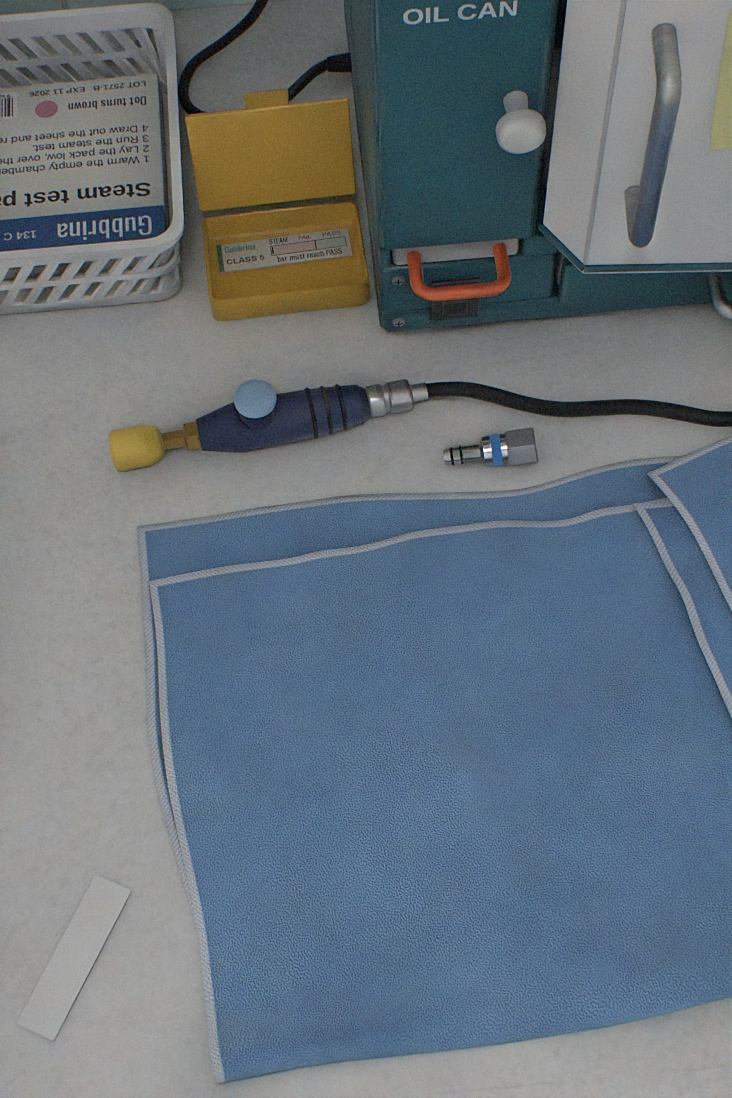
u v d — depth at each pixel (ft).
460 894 2.494
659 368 2.938
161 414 2.922
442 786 2.565
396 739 2.612
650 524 2.753
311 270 3.048
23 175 3.075
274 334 2.995
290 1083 2.385
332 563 2.755
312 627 2.706
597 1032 2.406
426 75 2.360
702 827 2.524
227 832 2.549
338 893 2.500
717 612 2.674
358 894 2.498
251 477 2.857
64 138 3.114
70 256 2.845
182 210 2.876
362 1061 2.396
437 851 2.525
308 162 2.984
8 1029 2.432
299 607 2.725
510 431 2.813
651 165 2.279
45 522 2.827
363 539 2.789
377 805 2.561
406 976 2.439
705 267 2.653
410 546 2.765
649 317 2.989
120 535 2.812
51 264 2.881
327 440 2.888
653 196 2.335
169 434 2.834
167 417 2.919
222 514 2.820
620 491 2.815
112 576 2.776
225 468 2.867
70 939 2.486
